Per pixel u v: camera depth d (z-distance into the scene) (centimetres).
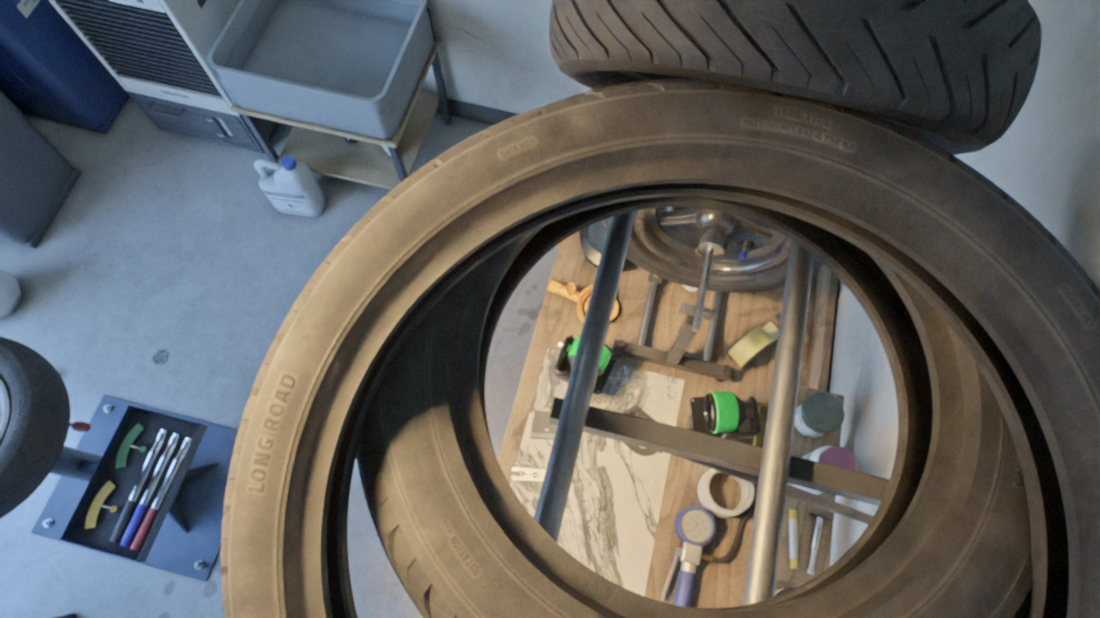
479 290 60.7
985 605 48.9
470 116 267.8
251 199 253.8
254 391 48.8
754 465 68.2
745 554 125.5
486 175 47.9
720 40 45.2
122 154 260.3
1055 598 49.4
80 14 204.7
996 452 53.9
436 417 54.0
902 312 71.2
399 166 225.1
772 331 142.8
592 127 47.6
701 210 116.8
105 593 200.8
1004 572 49.8
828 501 80.1
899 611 49.3
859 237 51.7
